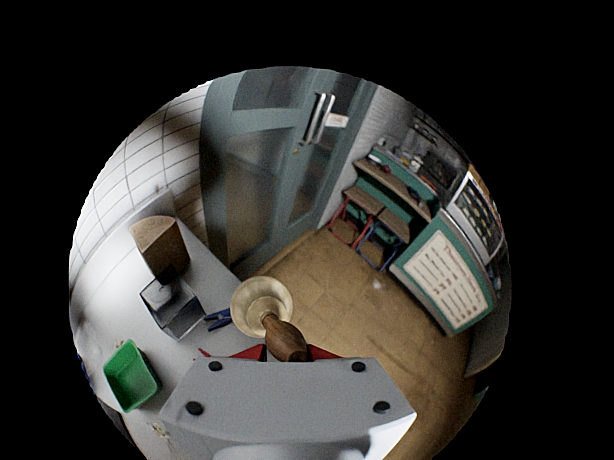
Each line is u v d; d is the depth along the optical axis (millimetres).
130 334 268
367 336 1319
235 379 68
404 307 1512
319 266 1511
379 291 1526
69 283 134
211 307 336
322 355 116
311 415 50
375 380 65
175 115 179
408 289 1544
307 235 1638
